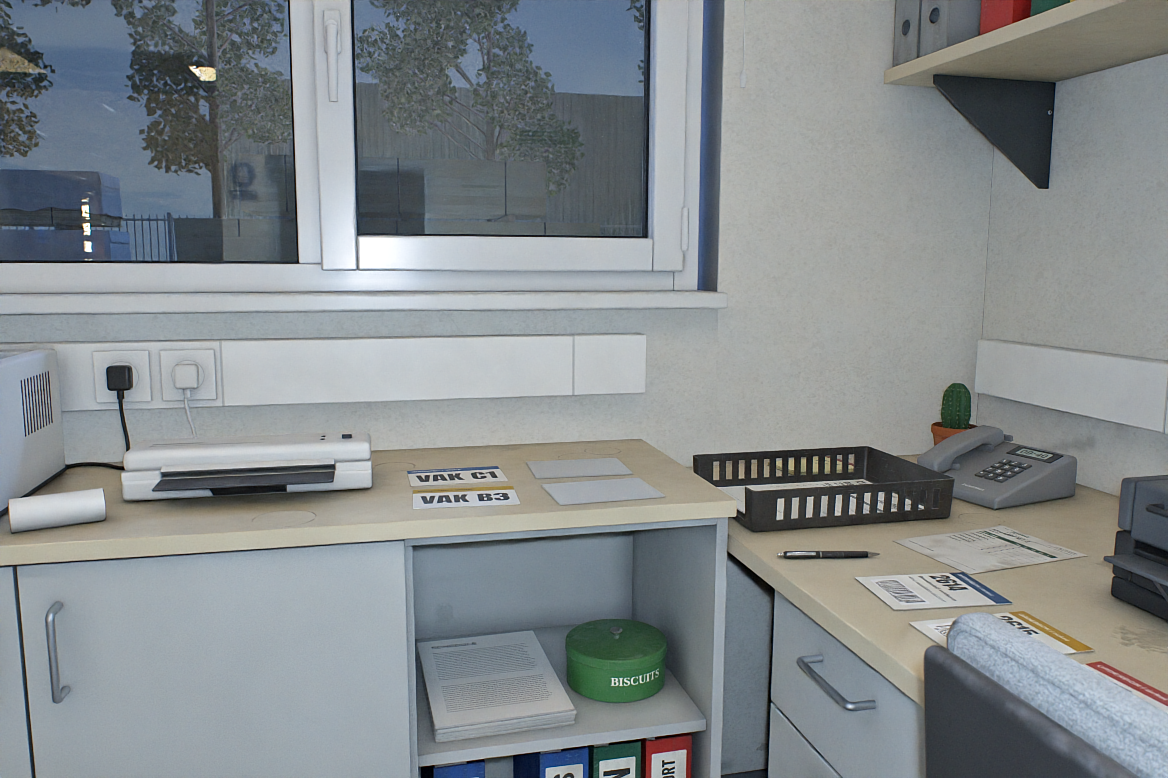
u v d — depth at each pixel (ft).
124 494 3.992
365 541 3.739
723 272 5.566
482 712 4.331
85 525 3.673
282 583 3.716
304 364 4.877
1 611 3.468
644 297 5.259
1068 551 3.997
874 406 5.950
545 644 5.293
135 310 4.607
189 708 3.692
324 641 3.791
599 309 5.222
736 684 5.977
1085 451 5.215
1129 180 4.857
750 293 5.628
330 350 4.900
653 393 5.560
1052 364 5.235
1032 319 5.608
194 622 3.651
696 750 4.580
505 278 5.326
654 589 5.203
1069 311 5.307
